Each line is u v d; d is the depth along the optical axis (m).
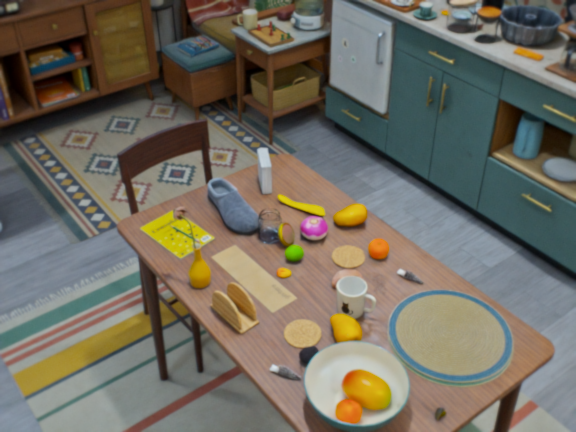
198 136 2.697
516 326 1.903
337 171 3.827
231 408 2.593
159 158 2.649
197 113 4.201
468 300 1.969
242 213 2.210
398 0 3.369
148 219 2.272
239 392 2.651
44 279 3.146
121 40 4.404
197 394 2.643
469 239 3.371
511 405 1.969
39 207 3.568
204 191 2.394
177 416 2.565
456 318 1.915
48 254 3.281
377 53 3.475
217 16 4.435
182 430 2.518
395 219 3.493
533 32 2.937
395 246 2.167
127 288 3.096
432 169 3.540
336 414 1.629
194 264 1.982
